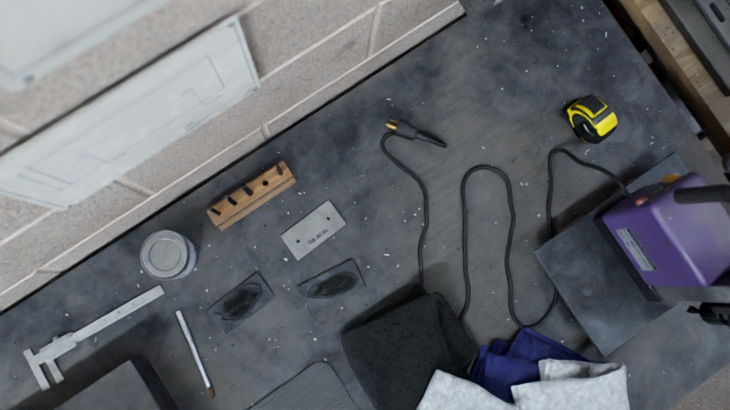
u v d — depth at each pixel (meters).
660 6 1.148
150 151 0.751
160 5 0.499
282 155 1.074
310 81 0.941
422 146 1.091
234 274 1.047
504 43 1.121
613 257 1.042
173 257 0.976
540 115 1.110
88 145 0.628
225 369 1.029
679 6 1.123
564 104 1.115
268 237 1.057
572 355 1.062
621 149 1.113
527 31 1.126
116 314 1.023
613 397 0.988
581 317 1.027
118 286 1.033
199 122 0.765
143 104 0.620
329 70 0.950
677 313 1.086
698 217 0.850
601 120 1.033
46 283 1.053
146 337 1.027
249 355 1.034
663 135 1.120
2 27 0.408
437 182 1.086
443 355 1.005
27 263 0.895
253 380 1.030
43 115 0.551
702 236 0.848
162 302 1.035
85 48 0.489
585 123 1.055
